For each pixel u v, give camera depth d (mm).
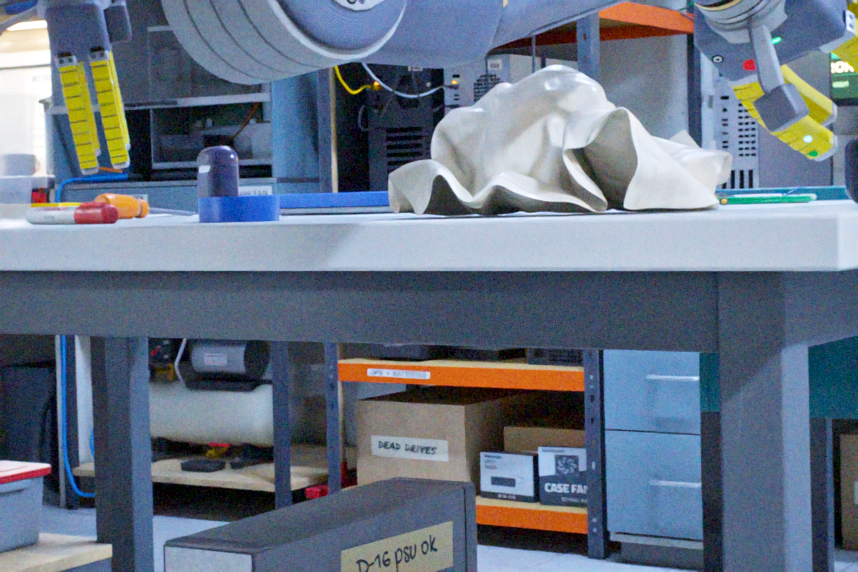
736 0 1135
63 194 4656
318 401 5056
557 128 1143
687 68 4356
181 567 1499
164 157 4785
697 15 1191
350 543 1581
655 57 4436
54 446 5202
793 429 990
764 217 928
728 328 994
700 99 4338
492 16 932
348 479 4465
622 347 1036
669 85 4420
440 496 1719
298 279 1160
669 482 3707
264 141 4645
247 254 1113
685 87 4397
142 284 1233
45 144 5230
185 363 5144
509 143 1144
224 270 1127
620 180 1124
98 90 1652
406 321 1116
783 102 1113
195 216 1930
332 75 4382
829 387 1931
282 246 1097
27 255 1215
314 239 1084
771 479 986
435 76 4254
